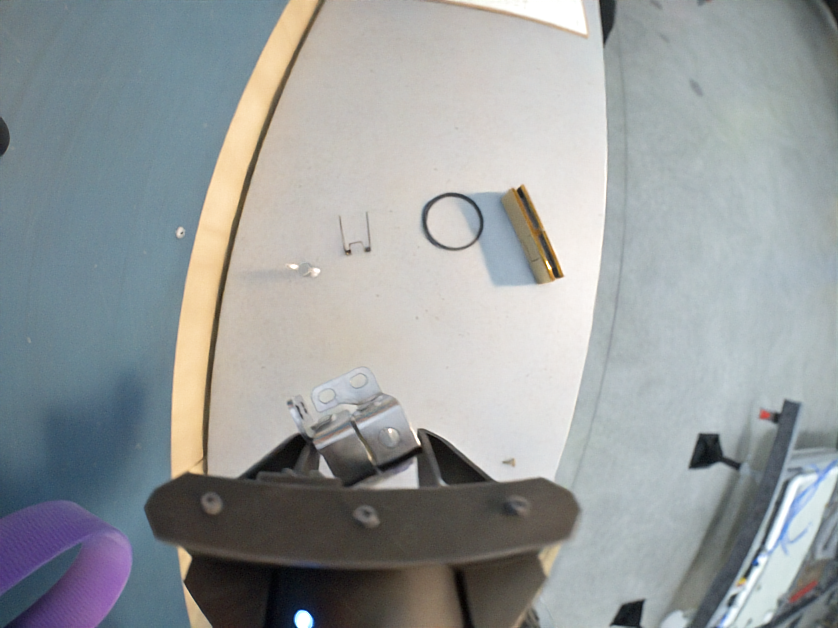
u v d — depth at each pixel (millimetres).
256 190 379
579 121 400
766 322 1397
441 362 390
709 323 1366
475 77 393
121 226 190
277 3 278
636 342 1339
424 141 389
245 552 51
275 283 380
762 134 1413
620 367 1334
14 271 105
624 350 1335
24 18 57
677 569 1372
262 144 404
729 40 1414
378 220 386
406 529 62
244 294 378
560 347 397
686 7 1392
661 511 1356
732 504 1393
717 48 1401
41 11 64
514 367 394
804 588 963
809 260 1436
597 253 400
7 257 99
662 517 1357
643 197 1344
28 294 117
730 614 855
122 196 183
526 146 396
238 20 231
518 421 395
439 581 68
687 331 1356
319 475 77
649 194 1346
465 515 67
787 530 911
